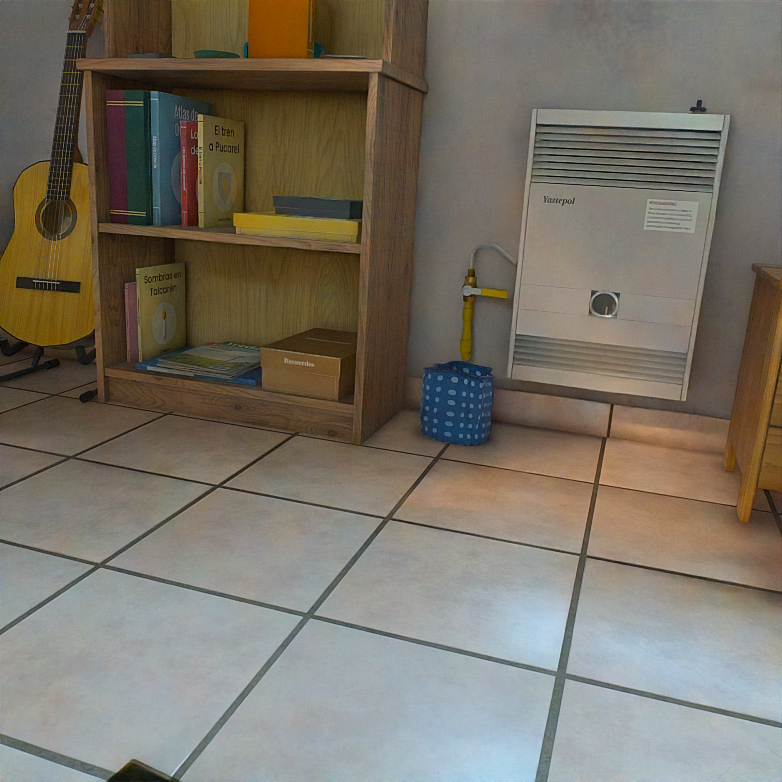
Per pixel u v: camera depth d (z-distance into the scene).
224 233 1.680
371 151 1.529
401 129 1.671
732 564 1.232
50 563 1.115
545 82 1.709
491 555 1.219
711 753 0.805
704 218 1.535
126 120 1.726
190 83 1.843
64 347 1.957
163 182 1.777
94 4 1.942
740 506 1.403
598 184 1.584
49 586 1.054
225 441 1.669
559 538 1.293
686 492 1.527
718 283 1.694
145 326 1.920
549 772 0.768
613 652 0.977
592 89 1.682
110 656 0.911
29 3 2.072
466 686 0.895
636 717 0.856
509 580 1.144
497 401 1.909
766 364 1.342
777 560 1.254
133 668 0.891
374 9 1.770
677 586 1.153
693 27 1.593
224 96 1.936
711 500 1.493
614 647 0.988
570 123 1.572
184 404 1.837
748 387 1.500
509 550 1.240
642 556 1.244
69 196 1.923
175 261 2.094
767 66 1.567
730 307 1.698
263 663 0.916
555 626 1.029
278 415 1.762
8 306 1.951
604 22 1.643
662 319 1.606
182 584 1.084
